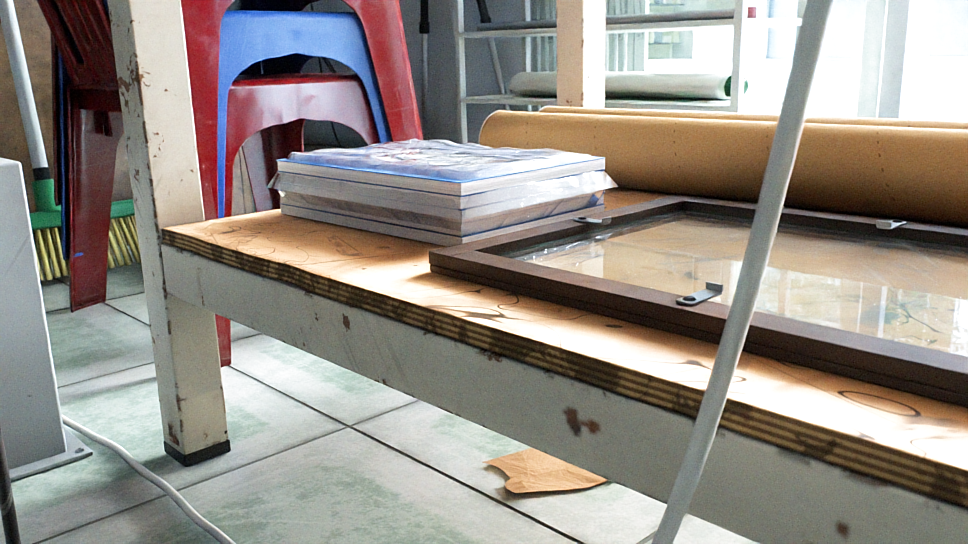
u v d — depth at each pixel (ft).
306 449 2.391
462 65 7.087
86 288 3.831
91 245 3.797
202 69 2.863
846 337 1.086
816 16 0.710
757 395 1.017
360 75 3.320
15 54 4.145
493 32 6.719
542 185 1.946
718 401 0.854
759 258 0.793
